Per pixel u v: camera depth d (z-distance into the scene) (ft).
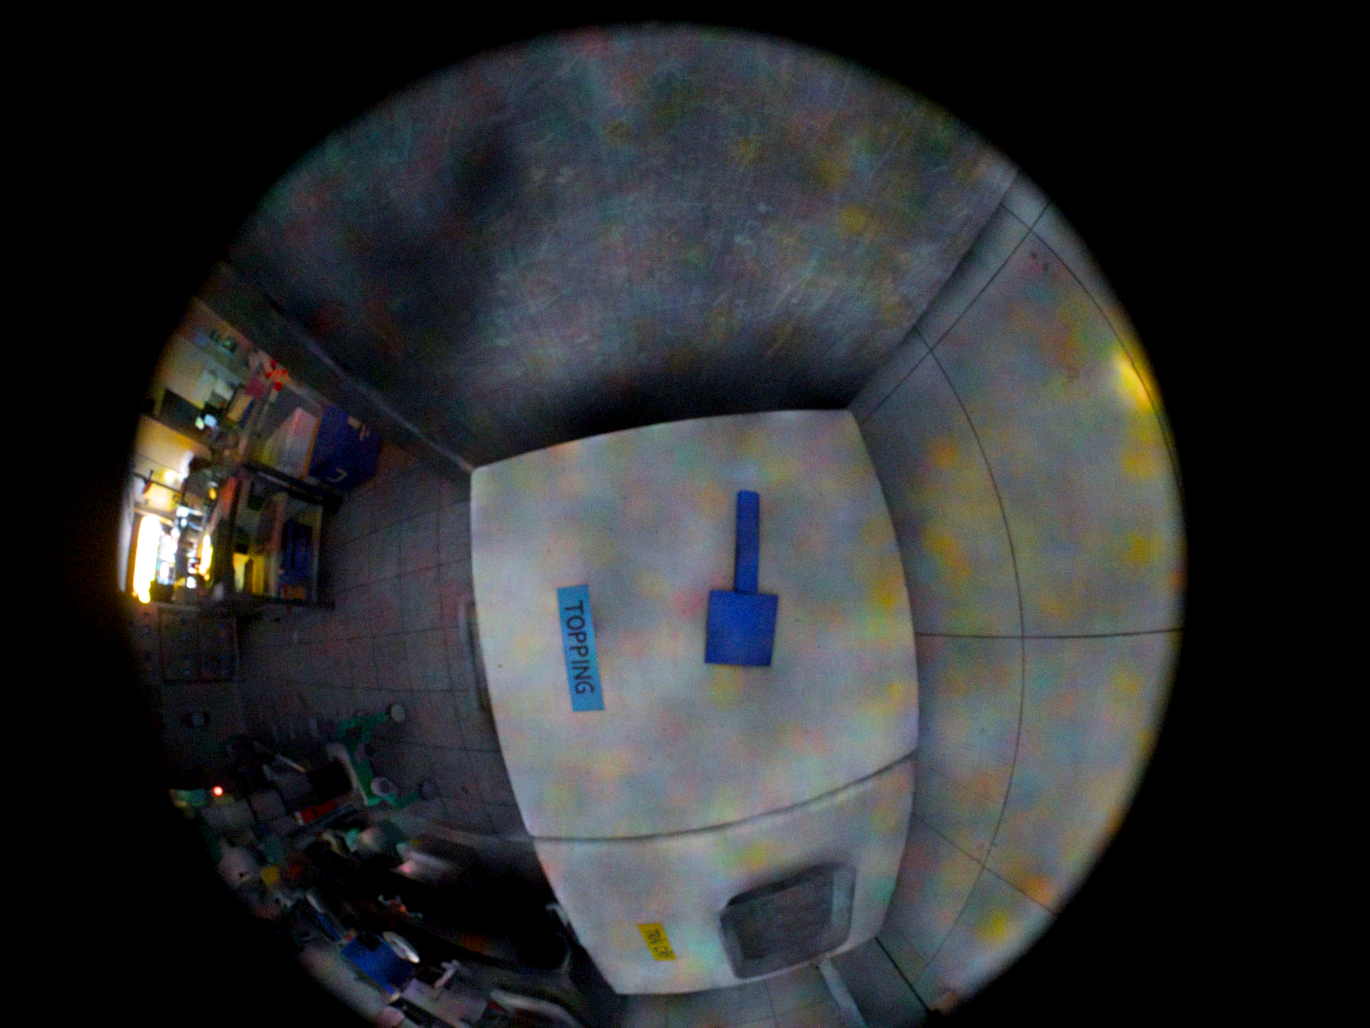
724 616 1.099
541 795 1.031
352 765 2.446
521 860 2.688
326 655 3.989
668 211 0.457
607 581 1.164
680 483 1.214
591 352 0.949
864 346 0.966
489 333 0.738
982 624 0.857
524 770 1.052
